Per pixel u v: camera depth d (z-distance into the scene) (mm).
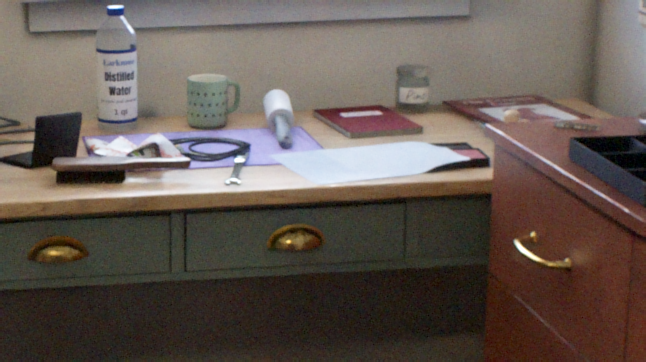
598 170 1974
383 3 2917
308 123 2791
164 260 2388
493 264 2343
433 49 2967
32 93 2911
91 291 3031
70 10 2861
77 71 2908
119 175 2408
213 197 2330
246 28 2918
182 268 2399
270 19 2904
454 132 2688
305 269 2420
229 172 2445
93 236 2366
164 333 3071
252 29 2920
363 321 3107
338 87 2968
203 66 2930
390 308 3105
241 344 3094
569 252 2039
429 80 2983
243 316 3078
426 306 3112
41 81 2906
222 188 2347
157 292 3045
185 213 2378
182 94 2941
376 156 2525
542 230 2133
